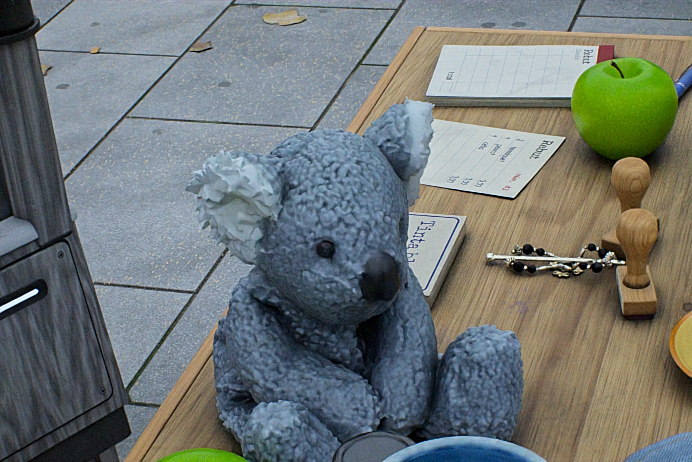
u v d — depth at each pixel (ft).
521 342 3.270
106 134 10.056
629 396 3.074
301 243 2.761
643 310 3.285
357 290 2.760
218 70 10.783
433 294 3.411
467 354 2.905
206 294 8.224
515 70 4.393
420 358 2.962
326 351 2.942
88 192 9.361
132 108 10.375
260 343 2.907
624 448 2.935
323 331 2.936
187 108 10.282
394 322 2.991
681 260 3.496
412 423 2.936
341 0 11.728
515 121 4.180
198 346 7.798
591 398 3.079
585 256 3.547
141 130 10.053
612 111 3.794
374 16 11.397
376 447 2.488
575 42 4.601
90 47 11.356
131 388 7.529
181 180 9.390
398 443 2.492
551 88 4.271
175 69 10.863
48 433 3.915
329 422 2.869
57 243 3.850
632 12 11.040
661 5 11.105
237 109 10.200
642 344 3.225
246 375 2.921
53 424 3.911
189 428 3.110
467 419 2.898
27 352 3.831
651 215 3.254
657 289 3.401
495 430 2.906
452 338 3.306
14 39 3.550
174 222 8.940
